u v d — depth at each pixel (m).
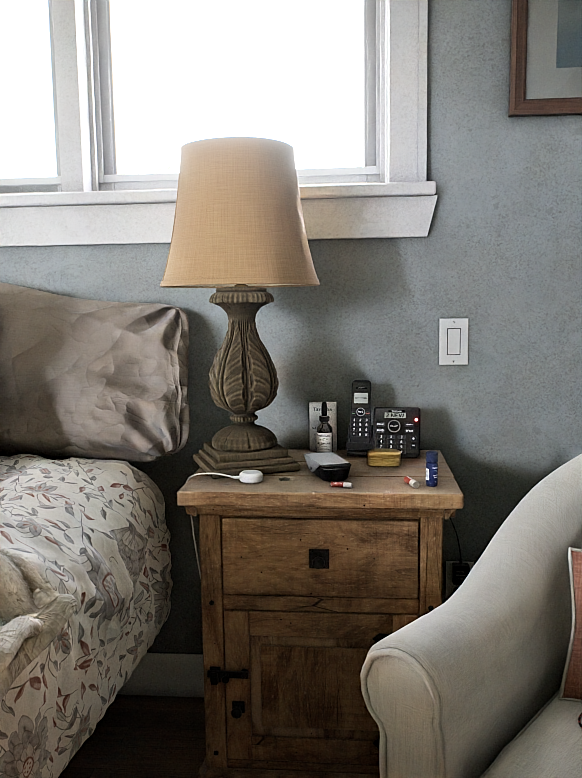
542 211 1.756
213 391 1.594
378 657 1.029
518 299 1.786
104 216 1.837
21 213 1.855
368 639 1.491
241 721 1.530
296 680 1.509
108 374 1.715
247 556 1.484
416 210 1.765
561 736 1.052
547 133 1.734
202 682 1.966
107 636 1.290
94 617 1.207
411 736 1.007
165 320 1.761
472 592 1.192
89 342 1.744
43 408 1.702
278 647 1.504
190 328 1.869
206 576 1.499
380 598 1.474
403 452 1.722
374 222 1.778
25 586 0.982
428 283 1.801
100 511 1.412
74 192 1.816
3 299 1.766
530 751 1.026
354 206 1.778
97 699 1.205
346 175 1.885
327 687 1.504
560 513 1.322
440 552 1.448
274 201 1.488
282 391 1.867
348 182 1.887
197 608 1.959
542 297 1.780
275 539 1.474
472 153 1.755
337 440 1.869
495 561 1.258
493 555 1.278
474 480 1.849
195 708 1.918
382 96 1.819
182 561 1.947
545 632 1.231
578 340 1.784
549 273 1.772
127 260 1.863
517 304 1.787
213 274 1.458
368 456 1.650
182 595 1.959
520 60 1.699
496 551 1.285
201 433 1.900
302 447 1.880
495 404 1.821
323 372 1.851
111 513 1.418
